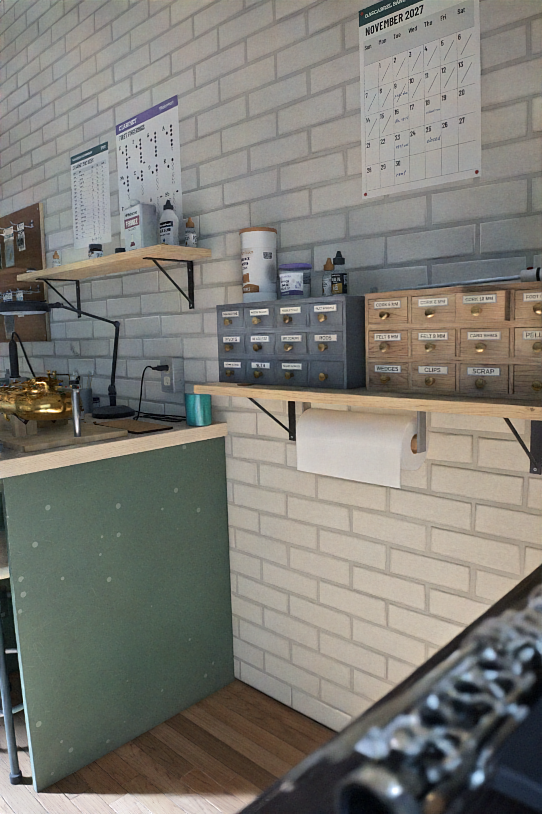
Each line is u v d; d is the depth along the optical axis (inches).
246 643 74.50
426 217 51.64
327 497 62.70
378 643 60.12
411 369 46.64
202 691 72.07
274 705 70.65
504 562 50.00
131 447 61.98
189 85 70.84
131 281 83.13
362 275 56.77
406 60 51.01
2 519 76.51
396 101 52.15
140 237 73.13
